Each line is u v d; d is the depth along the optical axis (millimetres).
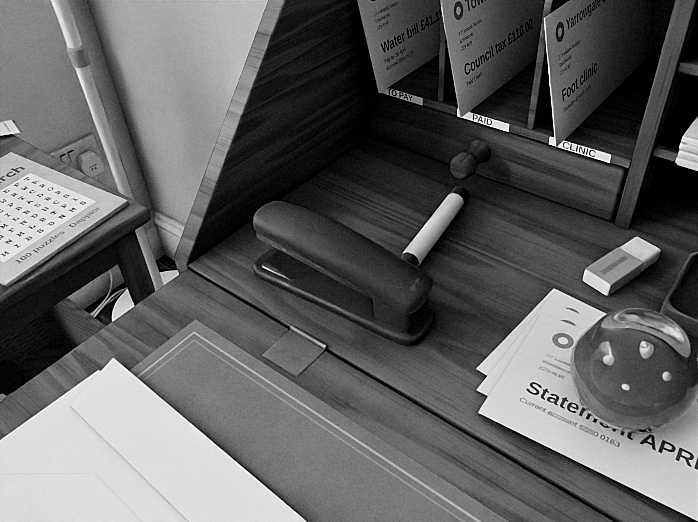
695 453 358
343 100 590
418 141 605
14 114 1259
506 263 492
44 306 823
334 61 558
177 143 1368
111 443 382
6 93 1232
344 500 352
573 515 339
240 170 518
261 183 544
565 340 426
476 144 558
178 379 423
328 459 372
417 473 362
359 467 367
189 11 1096
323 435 384
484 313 453
